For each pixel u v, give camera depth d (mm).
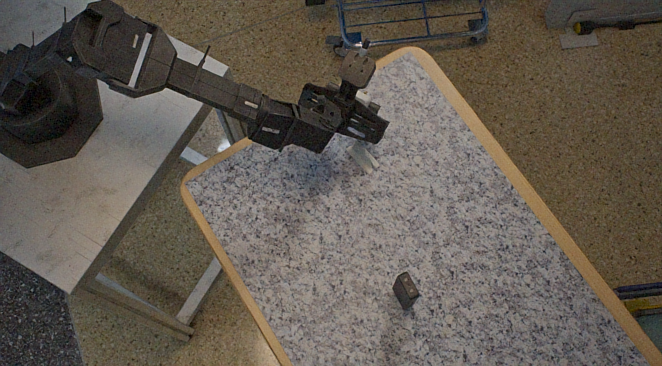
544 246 1131
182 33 2285
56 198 1158
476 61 2222
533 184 2087
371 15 2286
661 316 1259
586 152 2115
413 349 1086
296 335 1097
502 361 1076
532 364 1073
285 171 1185
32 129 1132
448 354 1082
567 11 2159
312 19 2287
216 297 2007
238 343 1964
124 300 1340
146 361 1956
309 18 2289
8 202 1158
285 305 1113
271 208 1164
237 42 2268
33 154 1175
